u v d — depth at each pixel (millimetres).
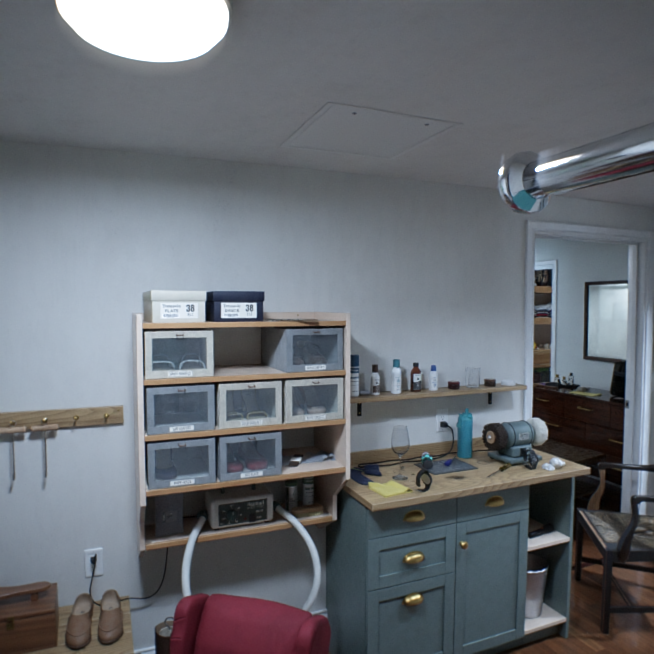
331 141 2002
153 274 2178
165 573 2240
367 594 2116
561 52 1273
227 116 1736
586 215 3073
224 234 2282
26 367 2012
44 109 1645
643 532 2810
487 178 2589
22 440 2016
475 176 2551
